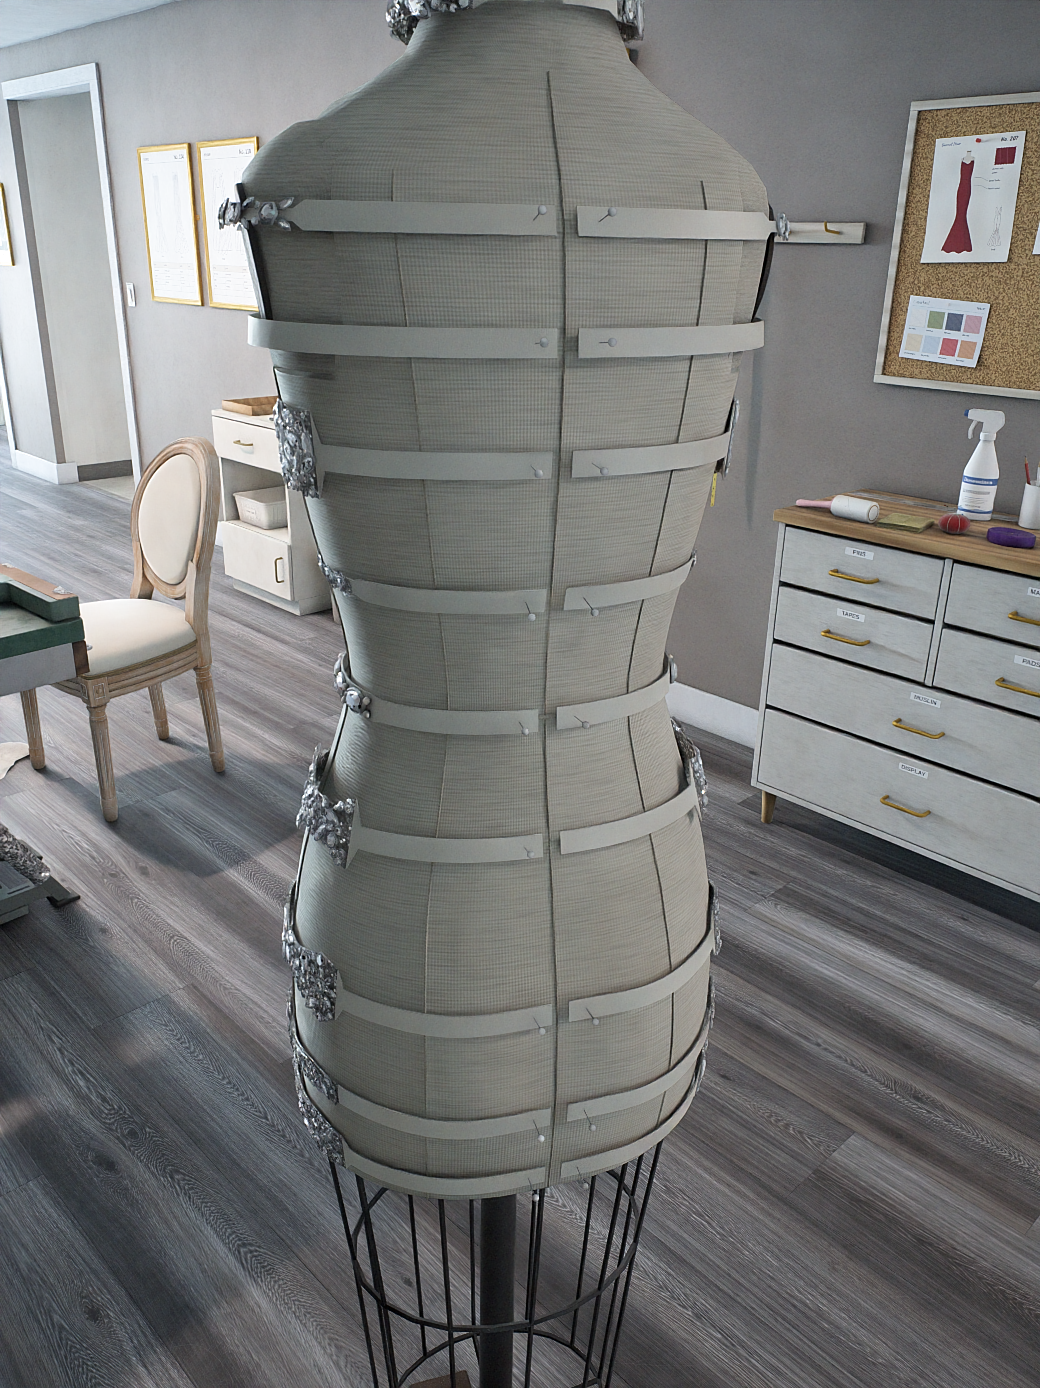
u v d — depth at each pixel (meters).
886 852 2.957
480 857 0.698
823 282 2.999
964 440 2.828
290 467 0.656
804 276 3.034
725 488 3.398
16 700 3.814
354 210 0.564
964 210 2.674
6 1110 2.031
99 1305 1.665
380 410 0.604
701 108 3.134
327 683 4.011
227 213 0.601
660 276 0.606
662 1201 1.864
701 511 0.709
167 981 2.391
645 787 0.740
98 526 6.111
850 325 2.973
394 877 0.709
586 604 0.663
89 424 7.153
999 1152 1.979
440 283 0.576
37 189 6.547
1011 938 2.596
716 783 3.319
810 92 2.893
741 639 3.497
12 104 6.331
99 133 5.601
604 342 0.591
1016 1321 1.667
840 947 2.551
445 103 0.573
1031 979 2.451
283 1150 1.954
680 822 0.769
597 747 0.714
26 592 2.316
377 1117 0.748
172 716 3.711
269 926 2.589
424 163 0.568
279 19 4.379
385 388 0.598
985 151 2.607
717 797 3.235
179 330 5.546
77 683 2.912
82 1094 2.072
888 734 2.713
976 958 2.521
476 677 0.677
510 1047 0.724
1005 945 2.570
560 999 0.729
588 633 0.682
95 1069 2.135
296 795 3.200
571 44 0.585
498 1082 0.729
